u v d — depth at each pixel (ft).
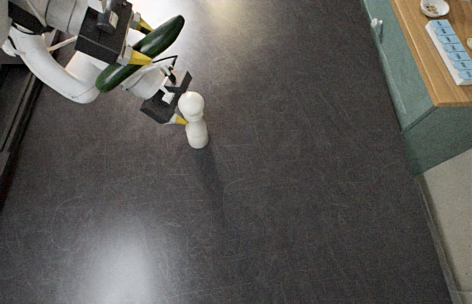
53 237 2.162
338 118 2.656
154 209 2.264
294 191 2.340
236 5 3.334
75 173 2.392
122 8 1.466
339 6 3.342
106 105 2.698
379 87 2.820
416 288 2.031
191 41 3.072
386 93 2.789
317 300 1.991
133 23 1.535
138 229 2.194
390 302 1.991
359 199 2.315
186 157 2.467
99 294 1.995
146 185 2.351
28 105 2.639
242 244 2.153
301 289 2.021
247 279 2.046
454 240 4.054
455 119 2.908
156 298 1.987
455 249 4.042
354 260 2.109
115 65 1.529
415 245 2.161
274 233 2.191
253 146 2.519
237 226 2.212
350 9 3.321
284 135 2.571
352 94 2.779
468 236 3.821
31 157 2.453
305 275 2.061
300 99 2.747
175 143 2.525
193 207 2.274
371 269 2.083
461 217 3.922
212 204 2.287
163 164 2.436
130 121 2.622
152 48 1.514
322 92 2.787
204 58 2.966
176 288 2.016
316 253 2.129
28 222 2.210
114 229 2.192
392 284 2.041
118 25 1.412
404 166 2.447
